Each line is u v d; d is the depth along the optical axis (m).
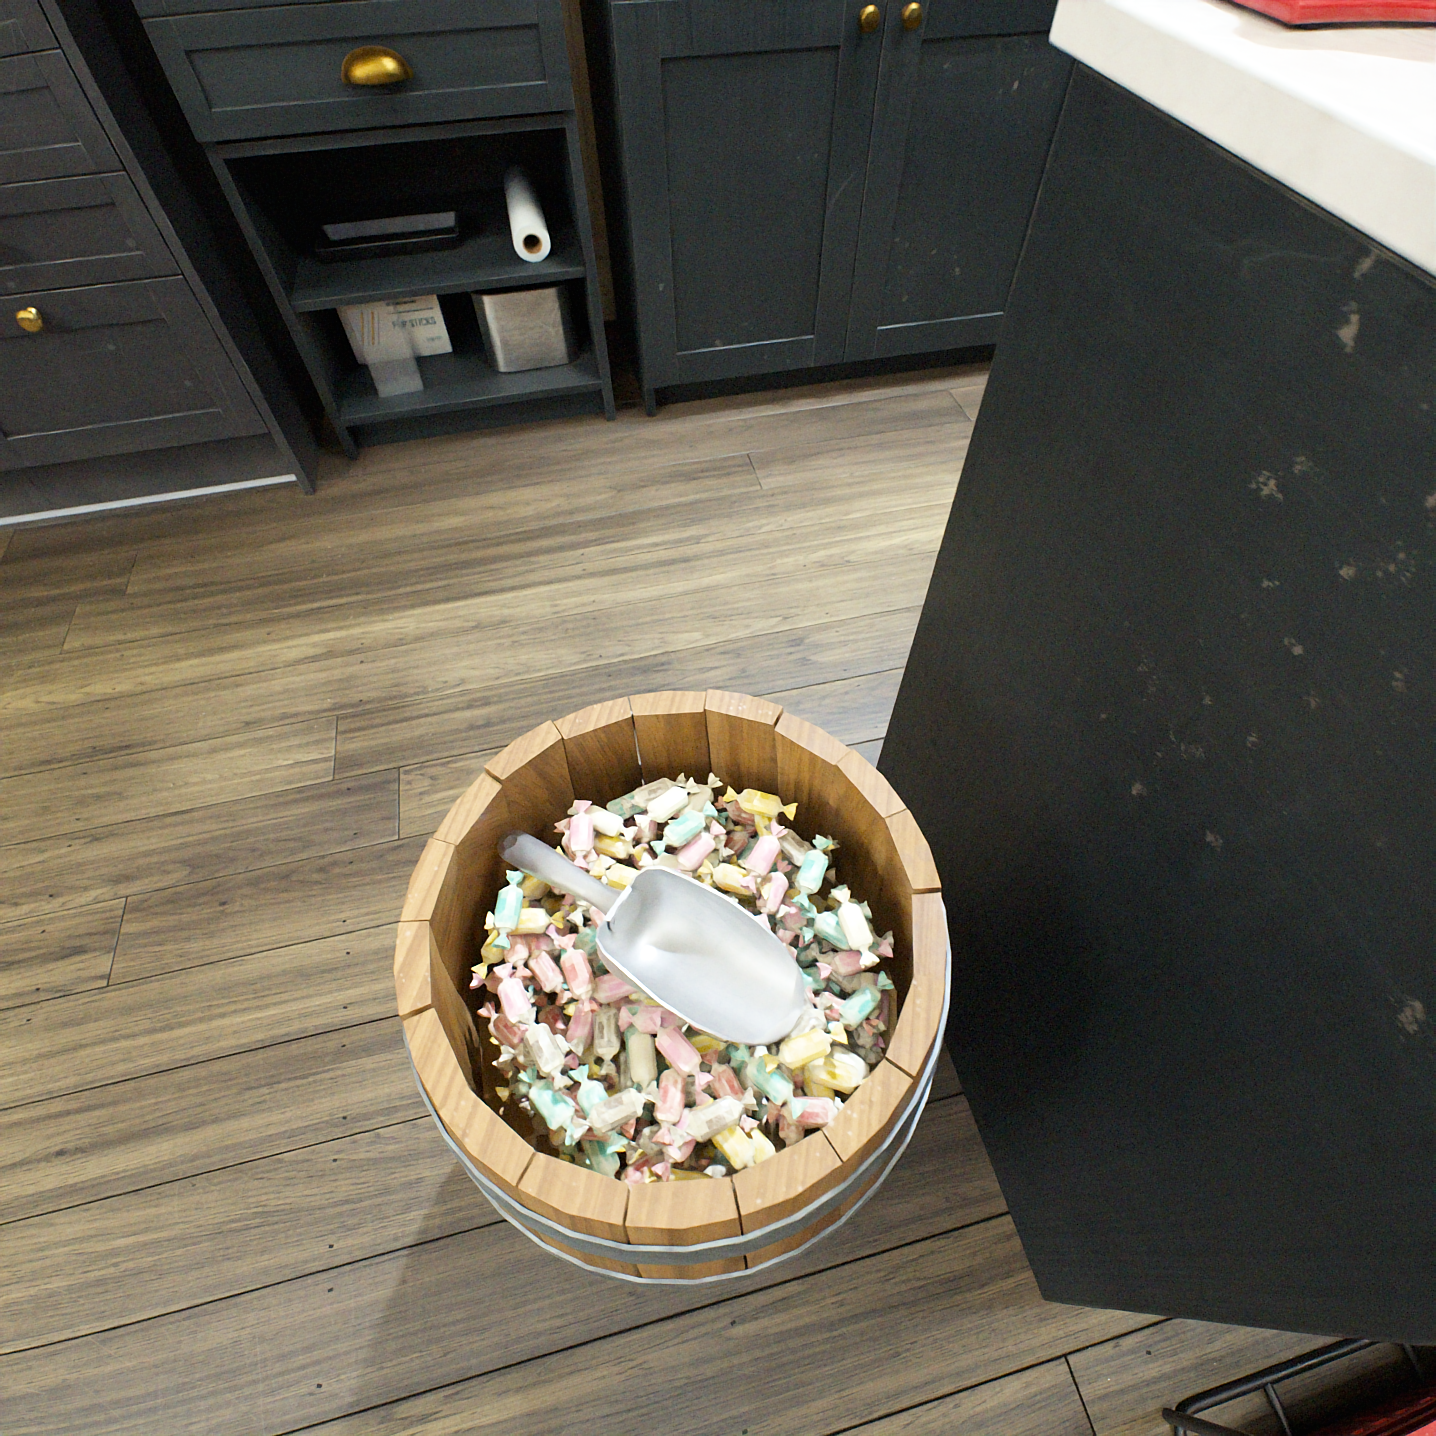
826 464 1.630
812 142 1.354
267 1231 0.843
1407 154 0.268
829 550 1.476
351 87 1.151
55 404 1.327
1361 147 0.282
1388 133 0.274
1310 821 0.368
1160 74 0.362
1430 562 0.292
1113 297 0.426
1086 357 0.458
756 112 1.298
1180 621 0.426
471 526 1.518
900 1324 0.796
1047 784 0.601
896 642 1.341
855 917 0.532
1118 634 0.481
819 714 1.252
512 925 0.532
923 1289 0.813
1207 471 0.387
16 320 1.187
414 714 1.252
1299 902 0.383
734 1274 0.478
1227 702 0.404
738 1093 0.496
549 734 0.550
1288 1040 0.408
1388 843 0.331
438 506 1.554
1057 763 0.581
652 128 1.274
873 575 1.437
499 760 0.537
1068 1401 0.761
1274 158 0.316
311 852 1.109
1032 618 0.575
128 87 1.107
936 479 1.602
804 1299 0.808
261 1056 0.948
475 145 1.610
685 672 1.302
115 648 1.336
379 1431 0.748
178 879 1.084
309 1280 0.817
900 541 1.491
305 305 1.393
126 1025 0.969
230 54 1.090
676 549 1.478
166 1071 0.938
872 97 1.314
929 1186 0.868
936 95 1.341
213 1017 0.975
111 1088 0.927
